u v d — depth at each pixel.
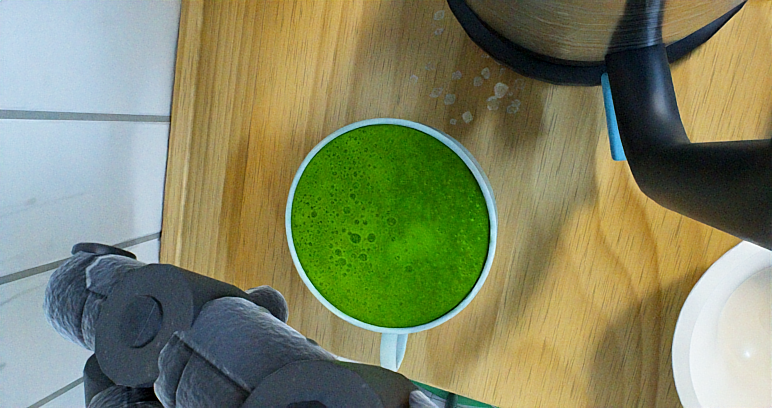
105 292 0.075
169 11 0.239
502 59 0.245
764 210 0.079
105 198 0.226
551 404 0.275
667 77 0.179
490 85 0.262
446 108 0.270
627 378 0.262
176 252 0.263
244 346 0.064
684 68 0.235
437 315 0.218
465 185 0.206
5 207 0.181
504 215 0.269
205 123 0.261
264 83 0.300
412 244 0.215
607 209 0.253
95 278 0.078
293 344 0.066
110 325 0.071
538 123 0.257
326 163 0.223
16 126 0.179
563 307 0.266
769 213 0.078
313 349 0.067
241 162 0.304
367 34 0.278
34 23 0.177
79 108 0.203
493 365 0.282
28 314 0.200
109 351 0.069
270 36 0.295
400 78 0.276
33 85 0.182
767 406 0.220
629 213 0.250
